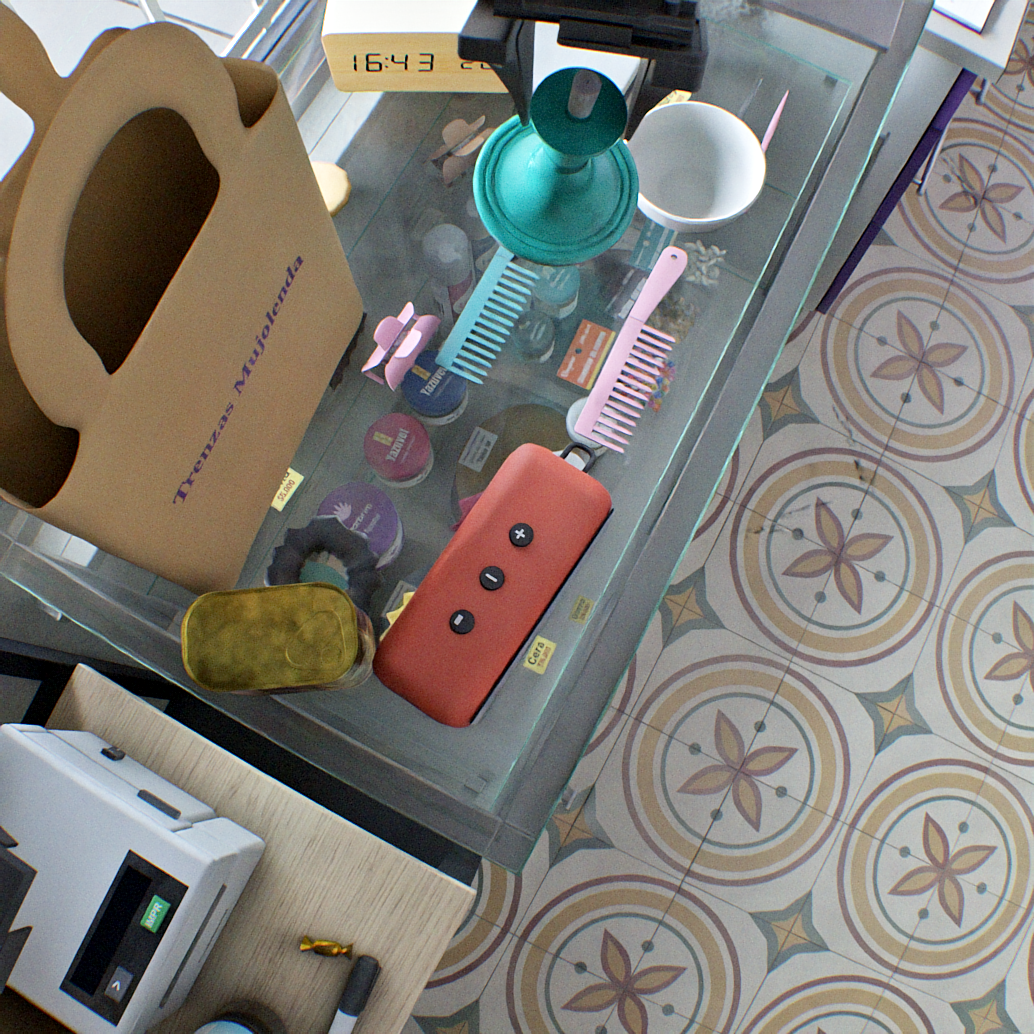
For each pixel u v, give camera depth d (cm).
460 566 56.1
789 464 165.4
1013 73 182.3
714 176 68.2
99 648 98.0
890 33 70.6
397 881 76.4
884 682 157.1
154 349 41.0
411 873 76.5
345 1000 72.8
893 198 125.9
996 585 159.9
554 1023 146.9
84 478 39.6
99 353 55.6
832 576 161.1
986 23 95.1
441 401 116.0
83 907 62.0
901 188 123.1
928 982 146.0
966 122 179.6
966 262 172.9
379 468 114.5
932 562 161.1
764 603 160.5
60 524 40.6
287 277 52.3
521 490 56.9
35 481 54.4
